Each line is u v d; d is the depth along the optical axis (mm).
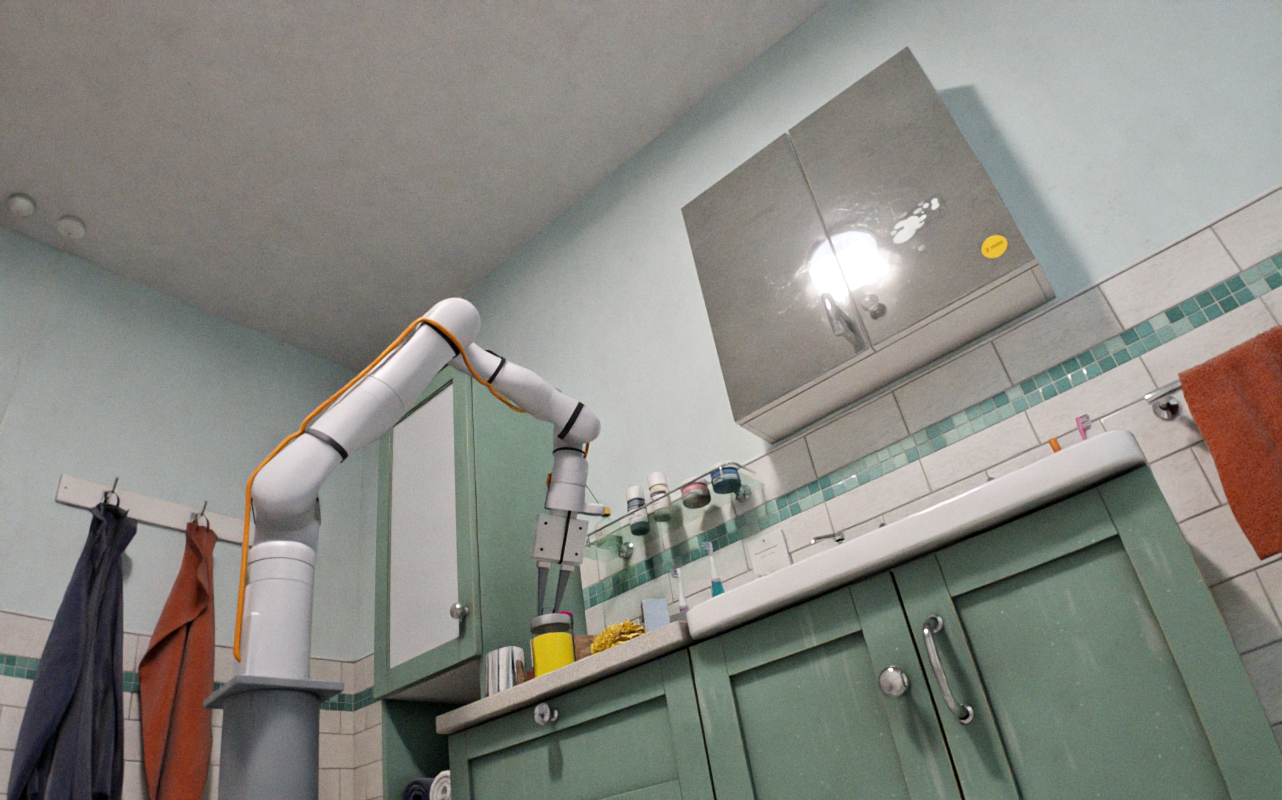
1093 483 759
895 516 1344
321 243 2278
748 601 939
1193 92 1231
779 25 1934
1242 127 1160
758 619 971
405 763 1579
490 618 1509
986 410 1300
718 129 2011
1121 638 699
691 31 1908
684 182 2030
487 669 1278
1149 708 664
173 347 2258
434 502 1707
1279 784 572
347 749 2148
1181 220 1187
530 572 1659
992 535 803
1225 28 1221
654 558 1667
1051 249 1321
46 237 2008
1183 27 1274
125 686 1735
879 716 825
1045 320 1282
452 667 1488
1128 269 1216
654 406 1830
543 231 2399
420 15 1732
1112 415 1164
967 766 743
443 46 1814
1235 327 1082
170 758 1661
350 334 2661
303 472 1042
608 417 1923
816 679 886
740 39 1952
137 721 1721
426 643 1561
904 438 1382
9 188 1835
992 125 1477
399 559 1725
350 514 2544
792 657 914
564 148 2155
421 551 1678
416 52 1812
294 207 2140
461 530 1594
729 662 958
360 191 2143
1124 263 1229
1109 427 1161
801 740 873
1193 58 1246
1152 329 1163
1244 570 983
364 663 2262
